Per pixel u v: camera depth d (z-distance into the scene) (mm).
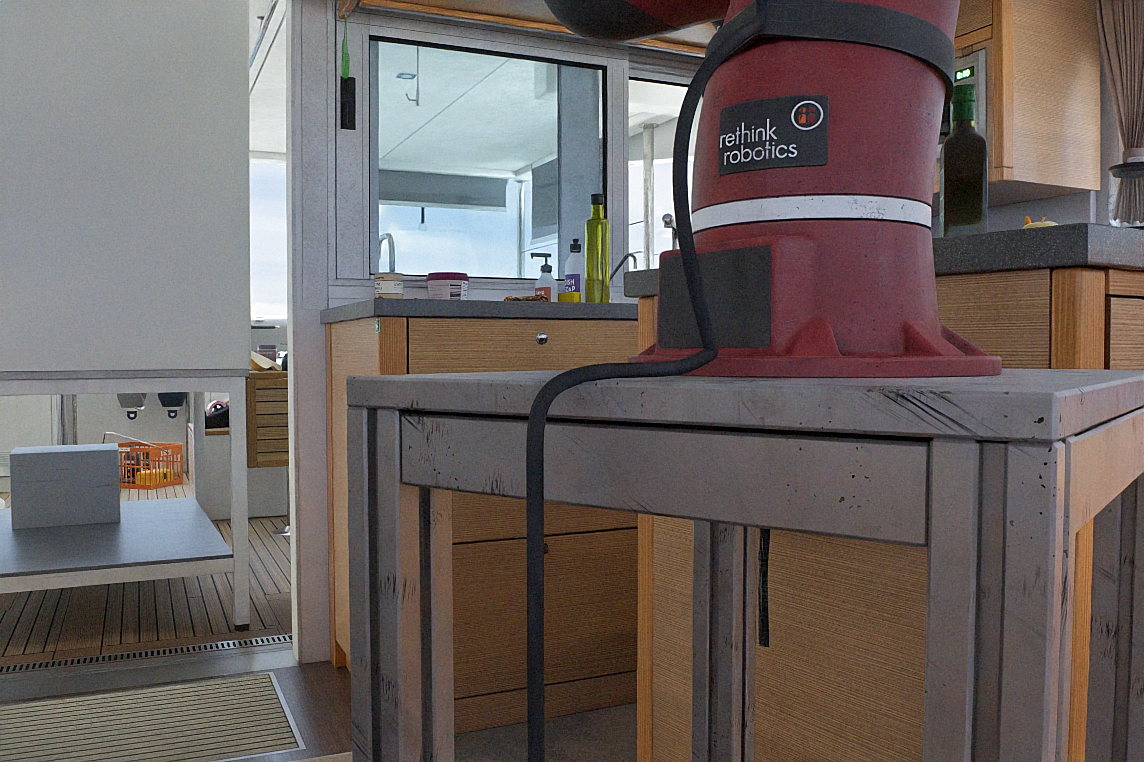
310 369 2490
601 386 399
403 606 481
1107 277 813
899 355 485
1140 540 591
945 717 316
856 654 993
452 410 453
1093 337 802
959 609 313
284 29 3780
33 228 2497
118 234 2593
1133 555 595
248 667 2458
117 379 2619
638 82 4160
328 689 2313
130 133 2598
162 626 2831
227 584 3353
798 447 348
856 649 993
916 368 454
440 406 456
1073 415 316
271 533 4299
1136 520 592
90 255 2563
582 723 2088
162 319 2652
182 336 2678
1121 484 435
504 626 2080
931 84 503
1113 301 815
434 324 1993
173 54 2640
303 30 2447
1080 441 340
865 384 367
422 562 501
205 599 3147
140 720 2101
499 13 2469
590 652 2171
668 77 2973
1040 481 297
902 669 946
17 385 2506
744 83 505
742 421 360
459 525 2030
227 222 2723
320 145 2476
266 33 3825
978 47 2563
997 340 855
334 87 2483
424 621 502
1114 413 396
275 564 3674
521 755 1920
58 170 2520
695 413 372
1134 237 809
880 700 969
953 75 518
